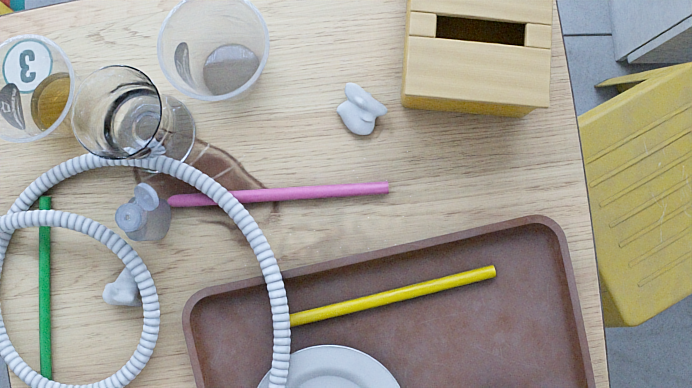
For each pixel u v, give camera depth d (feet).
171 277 2.554
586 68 4.961
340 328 2.540
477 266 2.548
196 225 2.560
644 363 4.896
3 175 2.564
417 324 2.541
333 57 2.580
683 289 3.442
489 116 2.574
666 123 3.471
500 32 2.571
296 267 2.556
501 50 2.288
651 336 4.902
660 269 3.448
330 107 2.574
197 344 2.490
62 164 2.517
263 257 2.441
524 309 2.543
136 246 2.557
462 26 2.571
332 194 2.529
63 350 2.545
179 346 2.546
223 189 2.486
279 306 2.426
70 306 2.550
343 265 2.485
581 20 4.971
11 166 2.565
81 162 2.508
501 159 2.570
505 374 2.536
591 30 4.969
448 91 2.283
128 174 2.565
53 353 2.544
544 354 2.538
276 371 2.419
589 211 2.568
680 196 3.461
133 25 2.582
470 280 2.507
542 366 2.537
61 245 2.557
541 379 2.536
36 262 2.554
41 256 2.517
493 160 2.569
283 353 2.422
